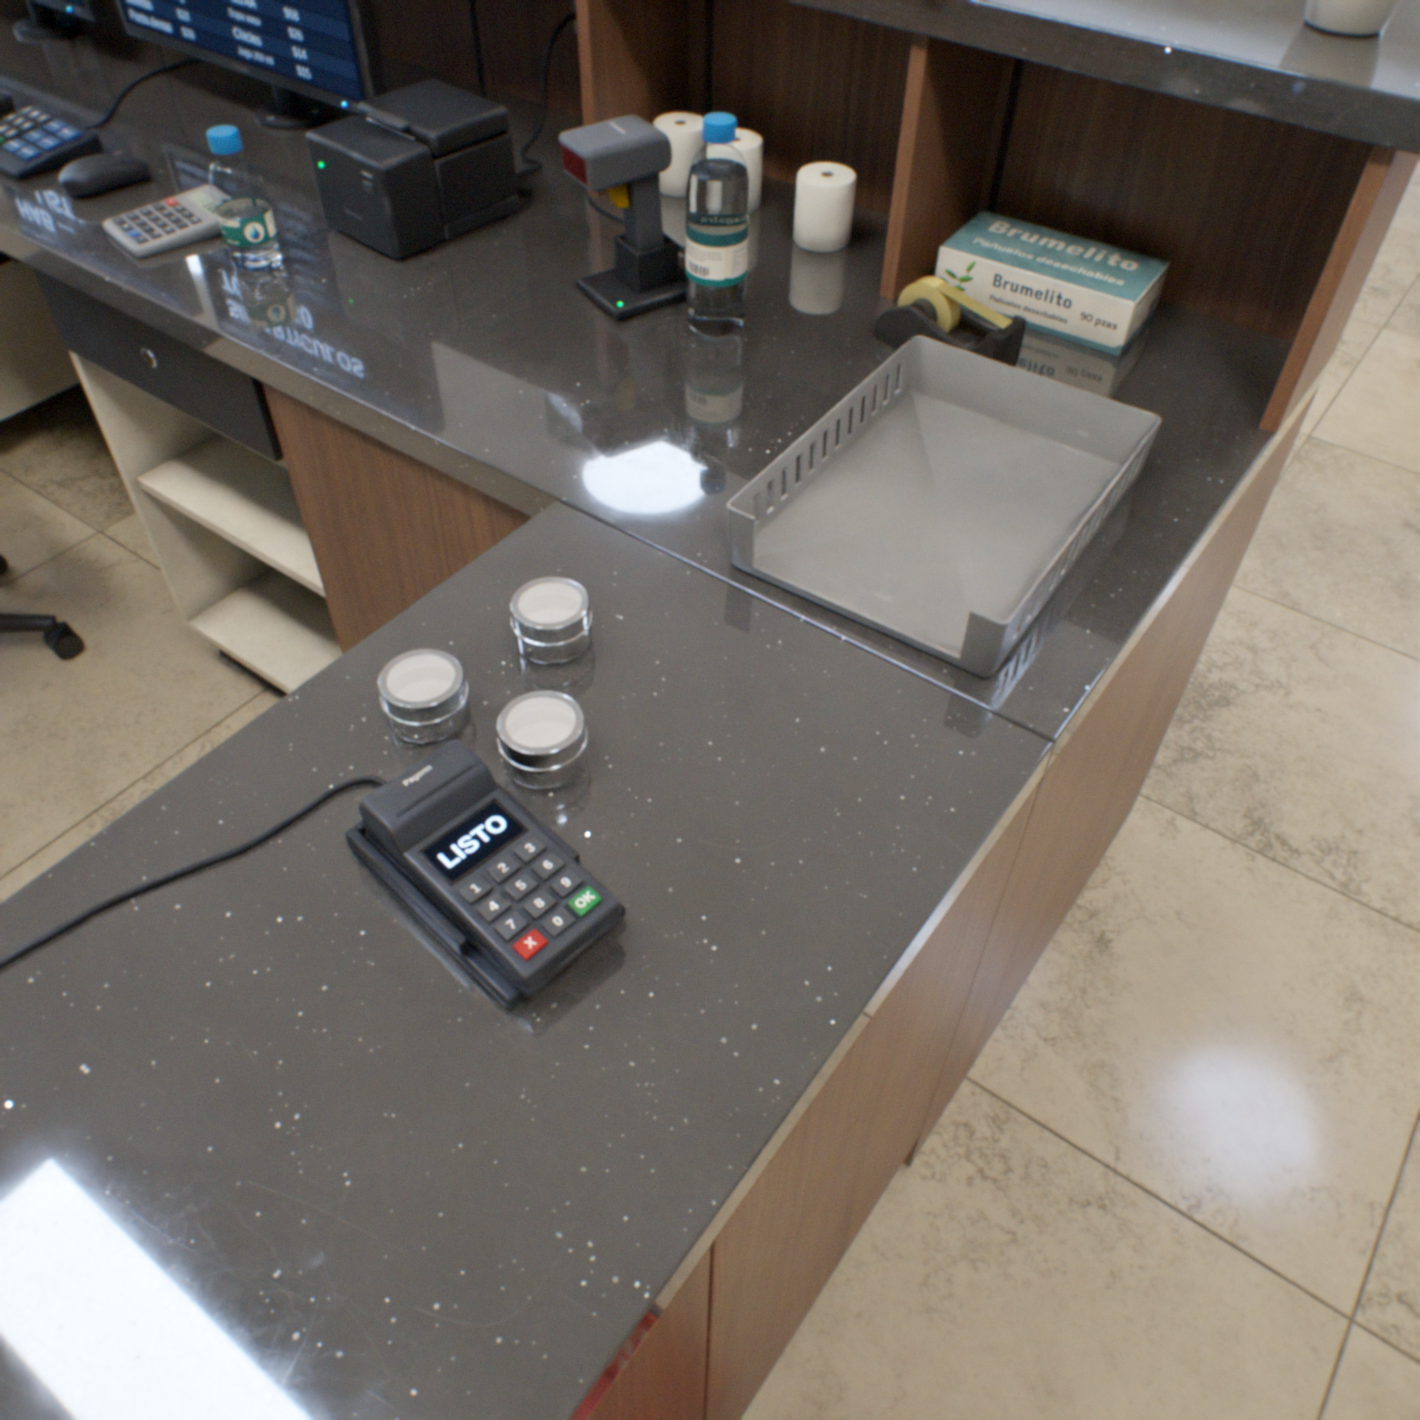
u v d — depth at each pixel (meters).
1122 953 1.693
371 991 0.739
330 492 1.364
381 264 1.395
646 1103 0.692
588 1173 0.663
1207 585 1.289
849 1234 1.253
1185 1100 1.543
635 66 1.477
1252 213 1.255
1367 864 1.808
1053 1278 1.389
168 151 1.607
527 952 0.712
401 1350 0.600
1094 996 1.645
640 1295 0.620
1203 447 1.163
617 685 0.926
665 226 1.476
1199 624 1.413
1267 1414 1.295
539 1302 0.616
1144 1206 1.448
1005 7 1.083
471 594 0.996
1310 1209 1.449
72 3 1.745
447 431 1.161
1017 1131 1.510
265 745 0.877
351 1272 0.625
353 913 0.778
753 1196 0.715
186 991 0.737
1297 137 1.189
